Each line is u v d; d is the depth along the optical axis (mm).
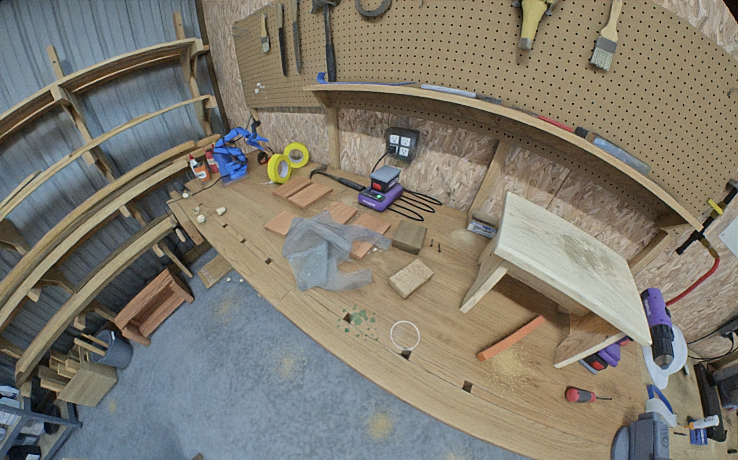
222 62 870
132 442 471
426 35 377
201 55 883
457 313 419
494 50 316
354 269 510
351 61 539
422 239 536
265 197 764
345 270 507
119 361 755
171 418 688
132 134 769
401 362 347
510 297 442
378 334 389
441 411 277
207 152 886
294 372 1031
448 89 387
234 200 755
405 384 317
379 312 425
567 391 245
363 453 728
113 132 477
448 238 600
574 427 191
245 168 906
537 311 405
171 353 989
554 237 283
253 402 878
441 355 353
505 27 259
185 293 1225
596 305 181
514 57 299
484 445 692
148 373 841
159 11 434
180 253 1481
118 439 434
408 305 437
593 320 250
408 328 398
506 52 302
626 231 338
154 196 1099
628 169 199
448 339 377
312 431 802
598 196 370
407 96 522
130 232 1009
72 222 468
